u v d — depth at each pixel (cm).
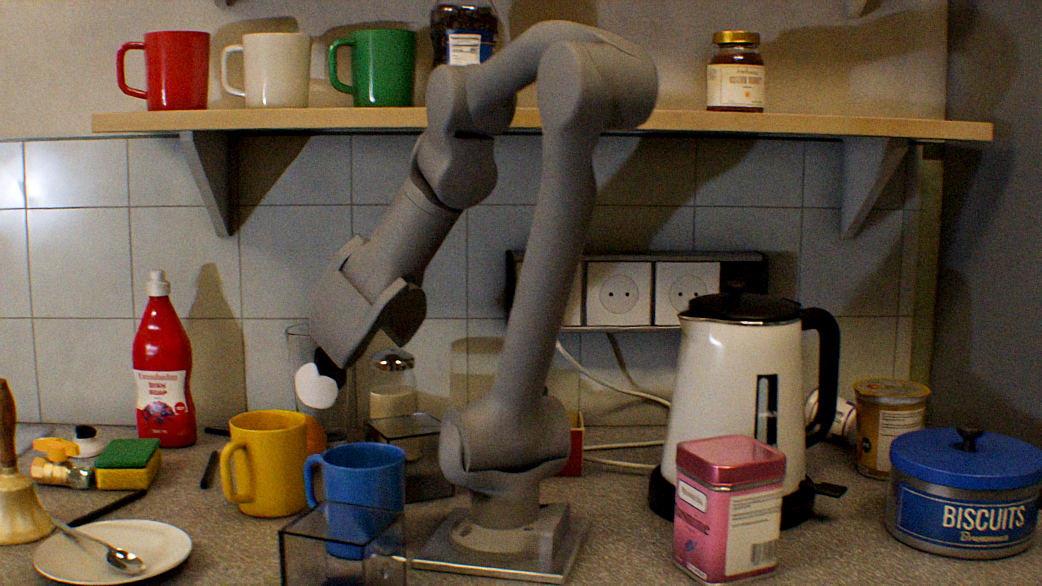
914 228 134.4
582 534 96.2
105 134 125.9
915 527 92.6
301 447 101.7
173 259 128.4
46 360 129.3
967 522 89.1
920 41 131.1
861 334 136.3
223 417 132.1
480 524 92.2
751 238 133.1
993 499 88.3
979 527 88.8
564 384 134.5
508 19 127.2
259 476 99.5
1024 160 112.0
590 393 134.9
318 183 128.2
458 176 95.3
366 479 89.8
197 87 113.0
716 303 101.4
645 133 130.7
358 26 126.1
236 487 102.2
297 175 127.8
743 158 131.3
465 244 130.7
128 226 127.3
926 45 131.2
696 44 129.3
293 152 127.3
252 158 127.1
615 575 88.8
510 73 84.3
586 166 76.5
